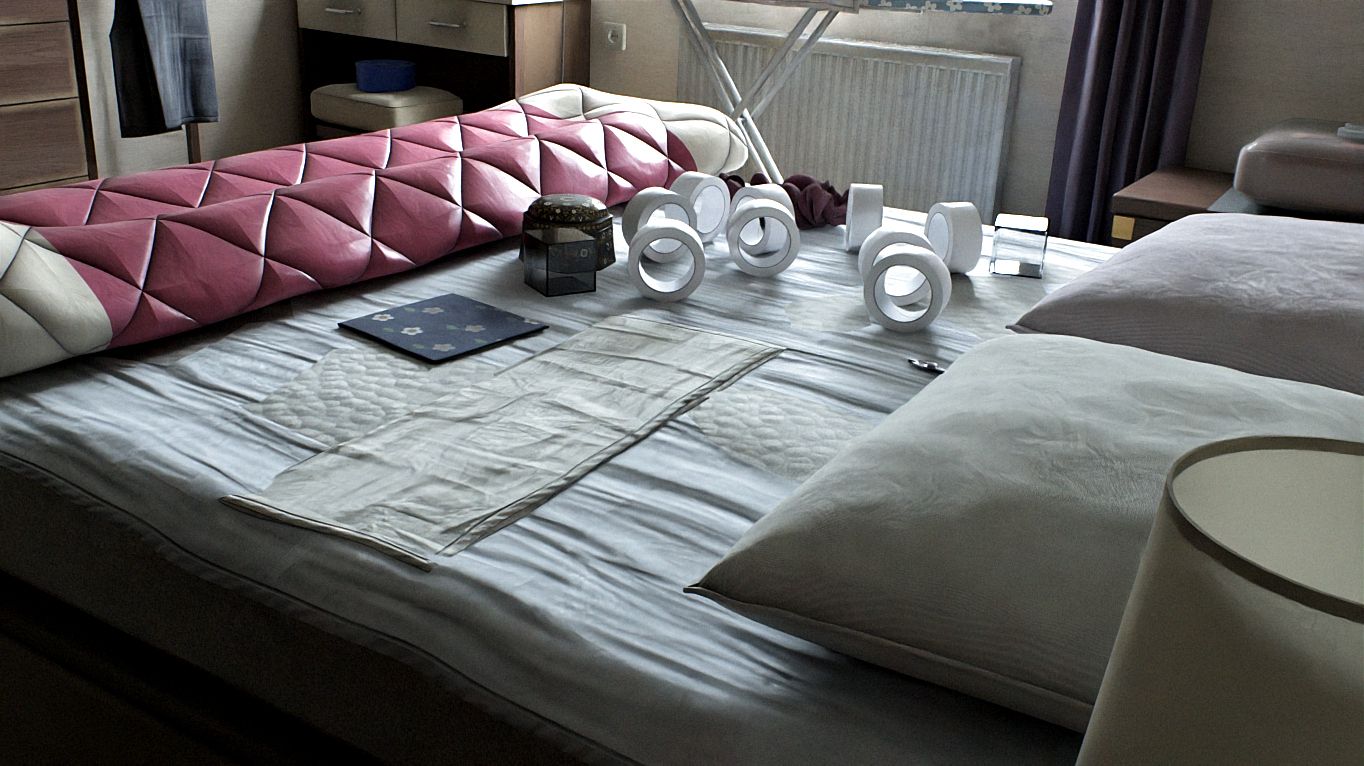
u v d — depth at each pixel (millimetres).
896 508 998
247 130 4598
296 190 1828
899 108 3803
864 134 3885
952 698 981
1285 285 1555
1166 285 1582
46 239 1539
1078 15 3435
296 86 4732
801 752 914
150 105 3896
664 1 4248
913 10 3287
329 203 1836
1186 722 488
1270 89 3356
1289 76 3324
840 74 3874
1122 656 533
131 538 1325
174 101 3883
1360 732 445
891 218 2356
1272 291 1541
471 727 1116
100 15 4050
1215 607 475
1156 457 1035
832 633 951
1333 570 597
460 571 1113
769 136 4065
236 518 1203
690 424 1446
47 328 1443
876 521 988
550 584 1105
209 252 1659
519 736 1086
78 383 1481
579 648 1018
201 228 1674
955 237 1985
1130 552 930
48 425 1364
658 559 1159
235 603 1257
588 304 1828
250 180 2006
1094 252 2187
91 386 1475
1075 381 1204
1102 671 867
